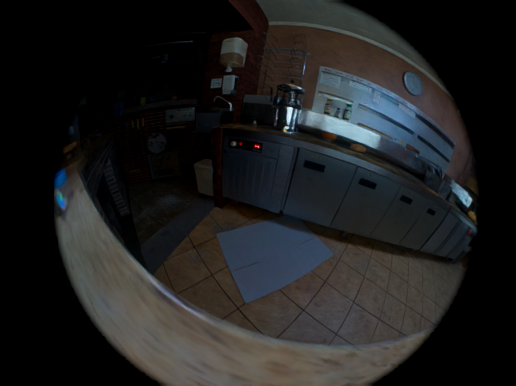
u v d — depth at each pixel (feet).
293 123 3.057
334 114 4.364
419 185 2.318
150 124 4.290
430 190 2.200
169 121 4.502
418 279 2.679
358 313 2.201
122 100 2.905
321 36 2.647
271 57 3.712
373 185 3.013
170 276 2.497
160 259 2.755
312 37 2.782
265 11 1.933
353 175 3.002
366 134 3.200
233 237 3.866
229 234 3.932
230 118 4.177
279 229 4.414
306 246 3.943
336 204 3.533
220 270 2.981
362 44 2.273
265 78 4.233
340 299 2.578
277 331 1.963
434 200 2.301
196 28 2.131
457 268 2.338
